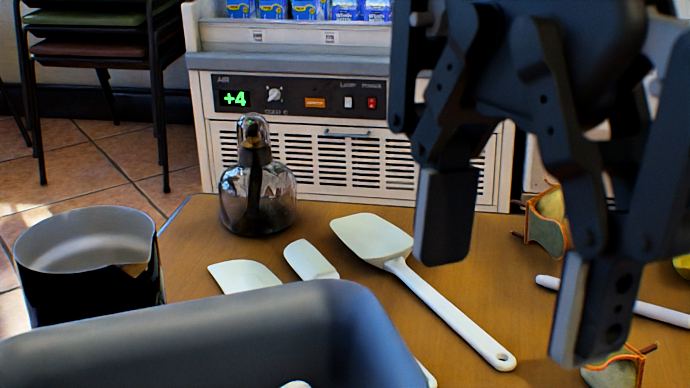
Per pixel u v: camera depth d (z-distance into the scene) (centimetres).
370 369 40.9
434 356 59.9
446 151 27.8
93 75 306.4
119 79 304.9
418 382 36.7
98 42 241.7
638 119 22.1
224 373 43.4
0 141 295.0
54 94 311.4
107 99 298.3
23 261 50.8
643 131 22.0
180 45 253.8
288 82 214.2
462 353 60.1
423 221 28.4
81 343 41.0
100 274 46.7
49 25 237.5
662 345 60.3
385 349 39.8
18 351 40.1
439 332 62.6
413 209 81.9
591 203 20.8
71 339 41.0
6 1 299.6
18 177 264.7
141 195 249.5
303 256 71.3
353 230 75.5
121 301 48.2
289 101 216.7
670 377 56.9
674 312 62.2
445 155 27.8
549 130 21.4
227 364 43.3
